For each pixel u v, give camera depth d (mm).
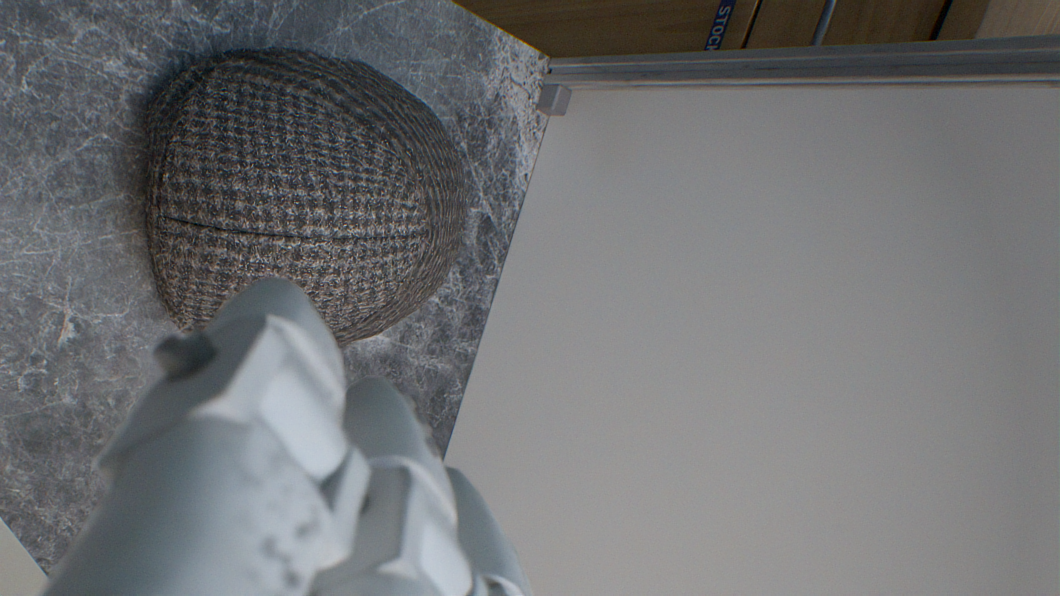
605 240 632
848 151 502
